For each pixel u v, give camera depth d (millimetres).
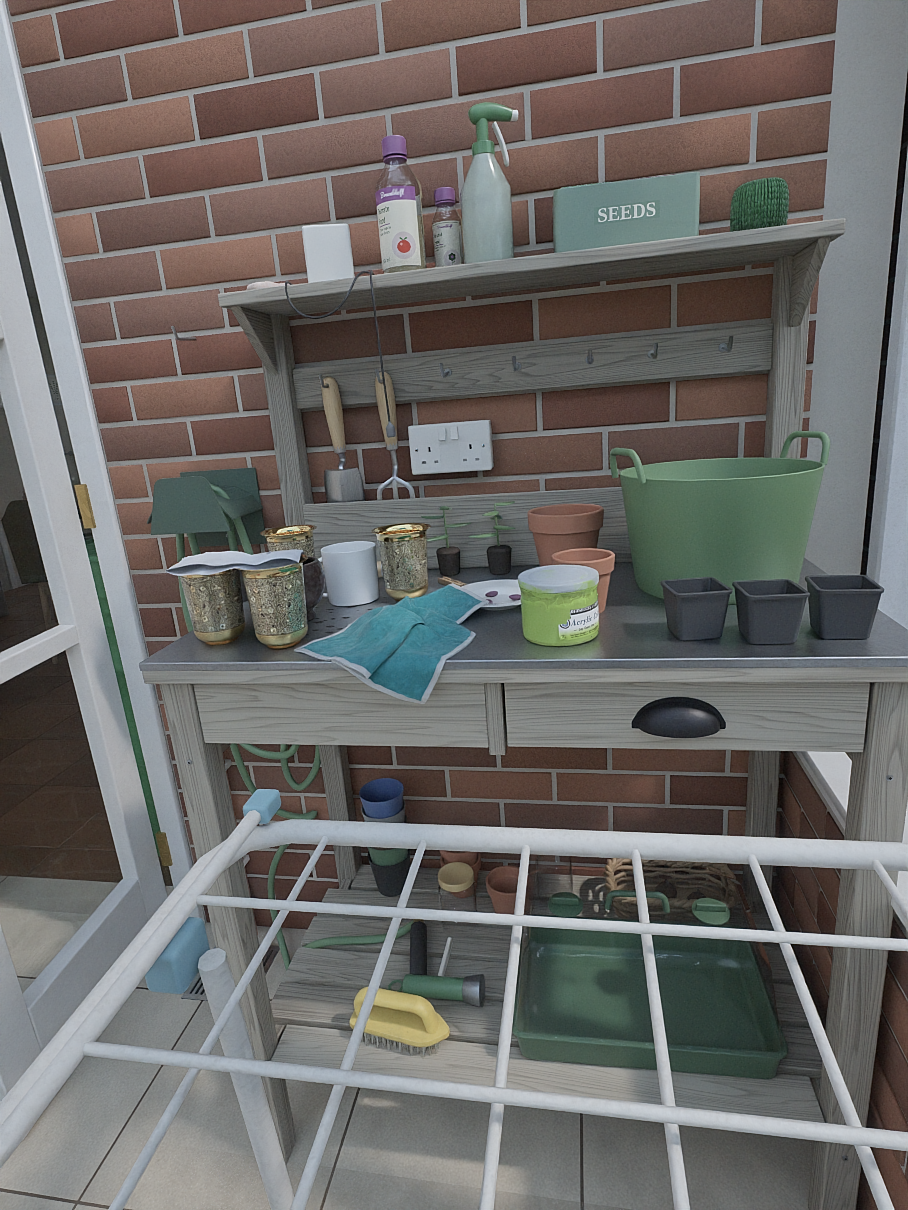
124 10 1109
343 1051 1061
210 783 912
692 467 1078
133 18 1110
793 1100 936
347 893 1412
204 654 867
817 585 785
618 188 935
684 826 1359
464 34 1037
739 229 953
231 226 1178
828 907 1071
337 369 1191
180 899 369
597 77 1027
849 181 1010
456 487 1241
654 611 894
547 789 1389
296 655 836
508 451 1207
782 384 1056
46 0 1125
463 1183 1063
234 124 1130
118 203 1205
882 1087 882
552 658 760
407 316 1175
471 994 1104
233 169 1151
